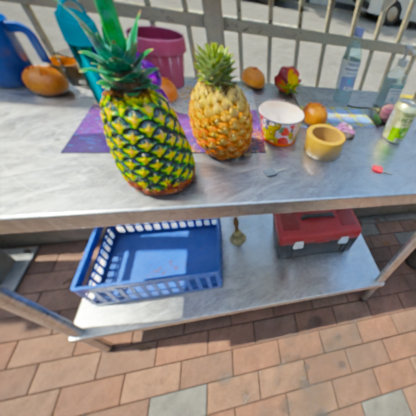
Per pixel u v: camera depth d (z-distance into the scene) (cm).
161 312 88.8
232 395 95.0
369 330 120.5
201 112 43.6
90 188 41.9
